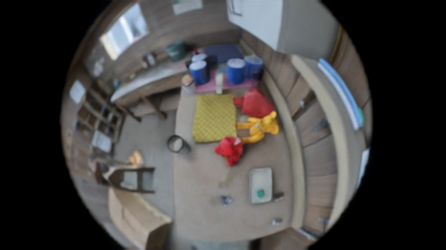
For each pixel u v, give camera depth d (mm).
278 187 331
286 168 367
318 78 82
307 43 106
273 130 350
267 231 207
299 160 312
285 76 405
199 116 560
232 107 563
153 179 1193
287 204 268
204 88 678
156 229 512
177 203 349
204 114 563
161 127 1641
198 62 614
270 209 281
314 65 100
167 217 836
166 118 1721
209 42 1060
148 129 1663
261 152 432
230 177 398
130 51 855
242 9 210
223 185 384
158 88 1043
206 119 547
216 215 309
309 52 124
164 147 1449
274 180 354
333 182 88
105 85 1142
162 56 1121
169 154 1384
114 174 534
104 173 417
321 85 77
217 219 297
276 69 477
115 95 1026
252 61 554
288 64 348
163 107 1529
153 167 1263
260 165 403
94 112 906
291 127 393
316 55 121
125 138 1643
